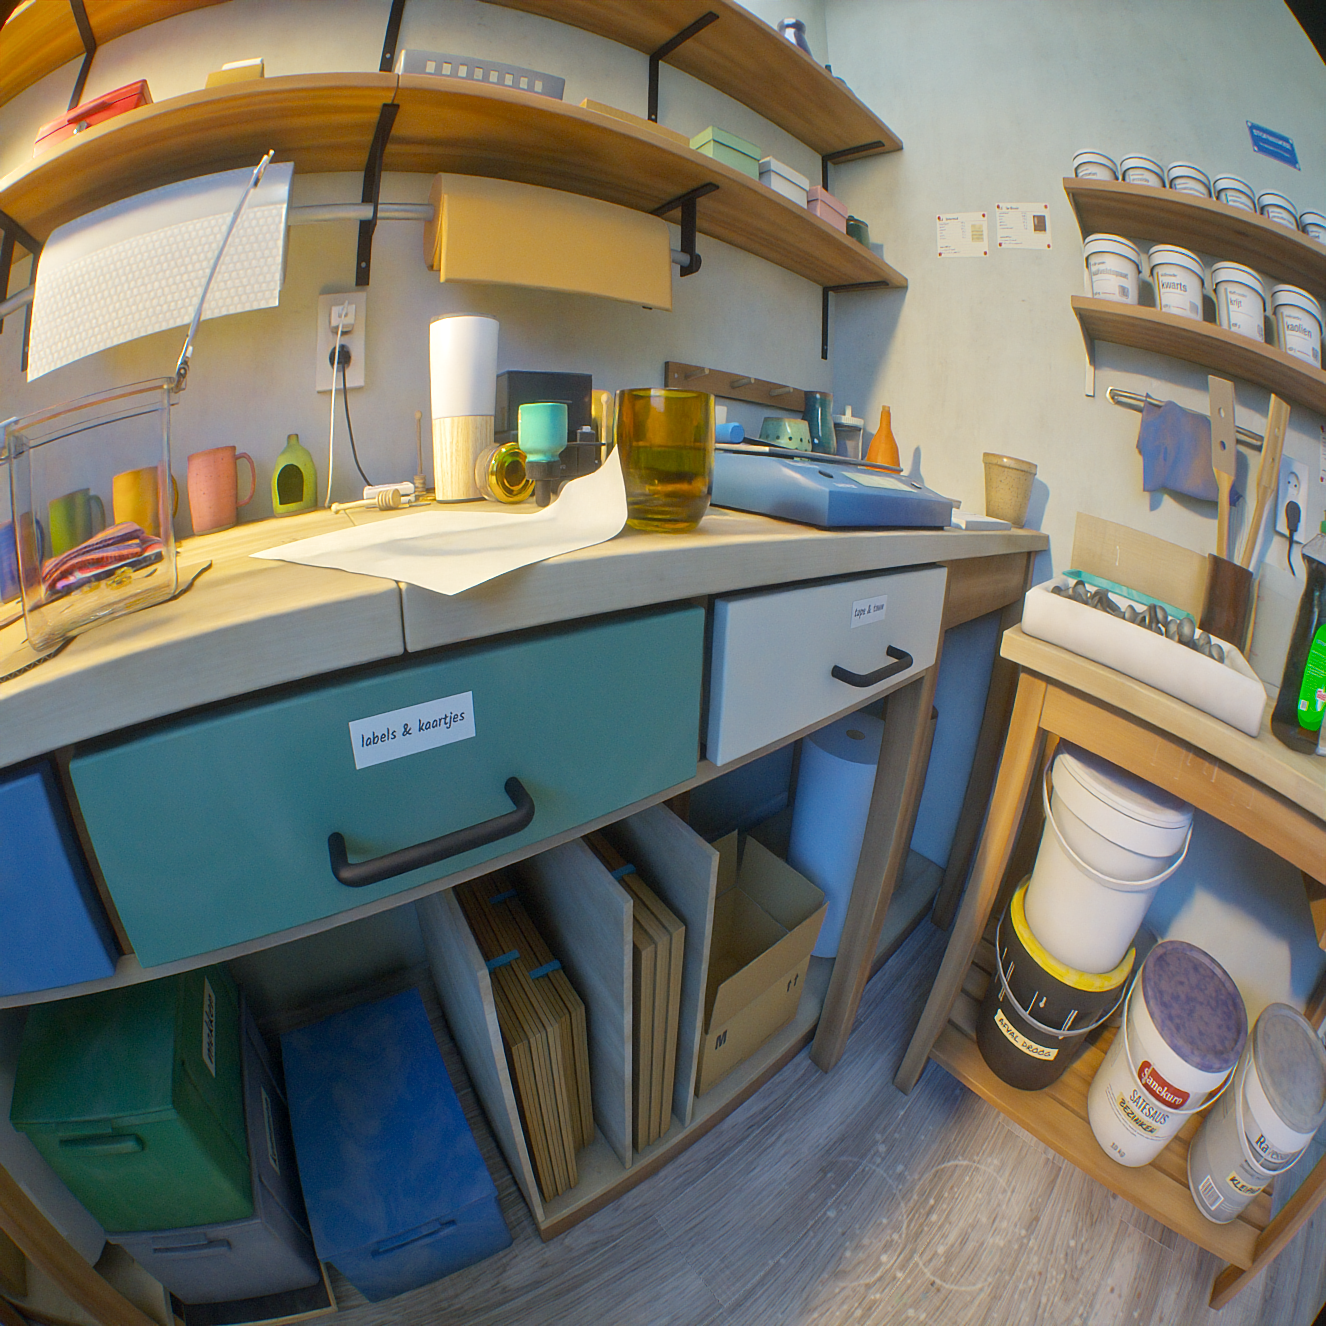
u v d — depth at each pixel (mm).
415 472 817
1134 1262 369
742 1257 637
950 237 978
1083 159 549
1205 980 489
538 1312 543
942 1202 657
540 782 322
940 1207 649
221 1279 310
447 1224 528
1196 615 672
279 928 235
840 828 979
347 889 258
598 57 741
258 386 612
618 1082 624
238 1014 583
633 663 343
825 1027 930
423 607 249
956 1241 583
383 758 256
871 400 1297
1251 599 546
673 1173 778
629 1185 736
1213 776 393
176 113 249
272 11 354
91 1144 197
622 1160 685
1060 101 596
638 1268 624
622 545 330
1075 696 569
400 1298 510
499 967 597
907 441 1234
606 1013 608
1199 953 533
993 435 1033
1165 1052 437
